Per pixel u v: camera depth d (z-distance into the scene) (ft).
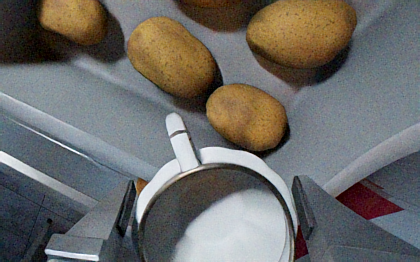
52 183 1.516
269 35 0.707
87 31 0.902
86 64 1.131
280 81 0.885
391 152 0.557
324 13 0.608
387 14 0.674
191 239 0.612
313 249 0.307
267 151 0.976
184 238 0.611
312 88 0.828
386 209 0.957
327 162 0.672
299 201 0.354
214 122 0.919
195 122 1.086
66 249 0.406
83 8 0.864
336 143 0.662
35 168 1.532
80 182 1.474
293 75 0.855
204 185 0.598
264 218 0.496
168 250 0.581
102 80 1.116
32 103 0.882
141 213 0.486
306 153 0.769
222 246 0.573
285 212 0.359
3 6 0.874
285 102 0.914
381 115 0.580
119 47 1.053
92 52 1.099
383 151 0.561
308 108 0.821
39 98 0.911
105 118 0.933
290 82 0.871
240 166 0.381
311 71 0.823
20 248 7.254
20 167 1.534
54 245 0.419
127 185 0.505
